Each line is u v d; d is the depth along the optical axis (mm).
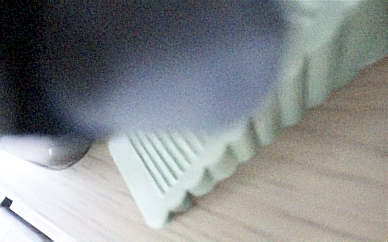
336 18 56
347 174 66
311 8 60
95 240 95
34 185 126
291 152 74
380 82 71
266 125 70
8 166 144
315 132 74
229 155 73
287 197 70
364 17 58
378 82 71
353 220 61
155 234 84
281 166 74
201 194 82
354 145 68
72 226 103
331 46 59
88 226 99
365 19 58
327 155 70
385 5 59
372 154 65
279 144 77
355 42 63
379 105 69
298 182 70
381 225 59
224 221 75
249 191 75
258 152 79
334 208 64
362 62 73
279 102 67
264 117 67
